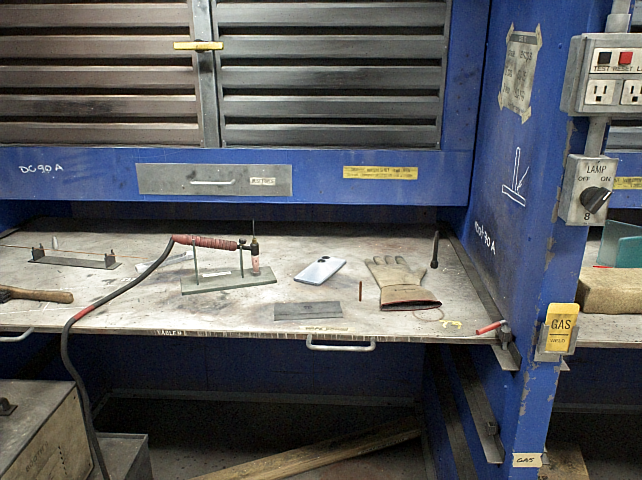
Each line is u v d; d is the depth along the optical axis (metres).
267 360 2.142
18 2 1.288
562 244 0.814
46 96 1.336
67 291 1.197
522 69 0.966
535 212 0.888
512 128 1.021
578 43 0.676
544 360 0.893
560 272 0.832
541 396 0.924
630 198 1.335
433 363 1.733
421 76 1.265
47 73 1.309
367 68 1.268
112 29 1.300
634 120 1.317
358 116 1.312
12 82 1.322
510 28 1.041
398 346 2.084
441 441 1.703
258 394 2.206
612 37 0.661
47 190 1.410
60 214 1.863
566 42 0.764
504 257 1.058
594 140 0.723
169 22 1.249
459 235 1.484
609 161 0.720
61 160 1.376
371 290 1.201
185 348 2.141
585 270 1.156
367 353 2.104
